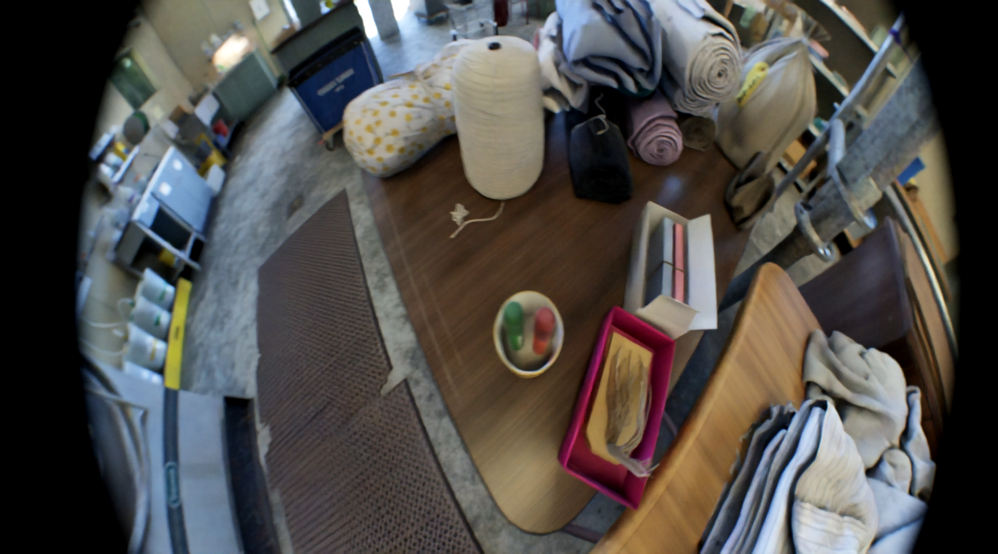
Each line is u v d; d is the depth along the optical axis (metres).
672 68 0.294
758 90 0.309
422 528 0.749
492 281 0.327
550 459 0.241
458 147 0.445
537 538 0.741
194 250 1.384
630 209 0.374
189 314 1.113
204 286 1.224
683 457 0.208
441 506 0.777
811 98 0.236
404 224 0.372
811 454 0.120
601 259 0.337
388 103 0.316
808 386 0.211
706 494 0.189
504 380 0.276
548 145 0.440
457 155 0.435
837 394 0.163
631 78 0.267
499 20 2.608
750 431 0.206
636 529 0.185
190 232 1.256
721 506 0.181
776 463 0.148
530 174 0.358
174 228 1.081
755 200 0.315
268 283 1.187
